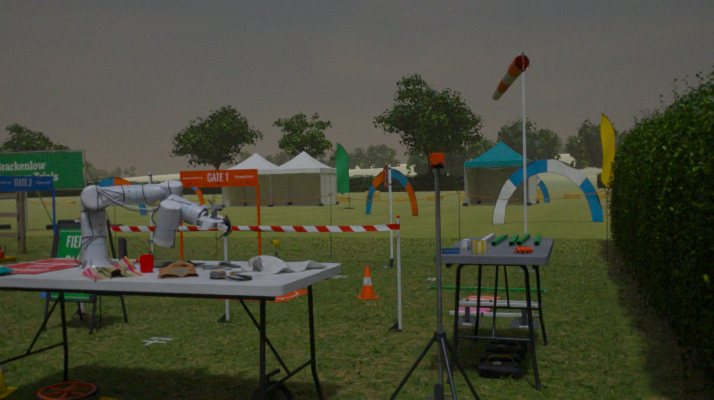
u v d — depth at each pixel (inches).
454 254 144.57
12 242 579.99
